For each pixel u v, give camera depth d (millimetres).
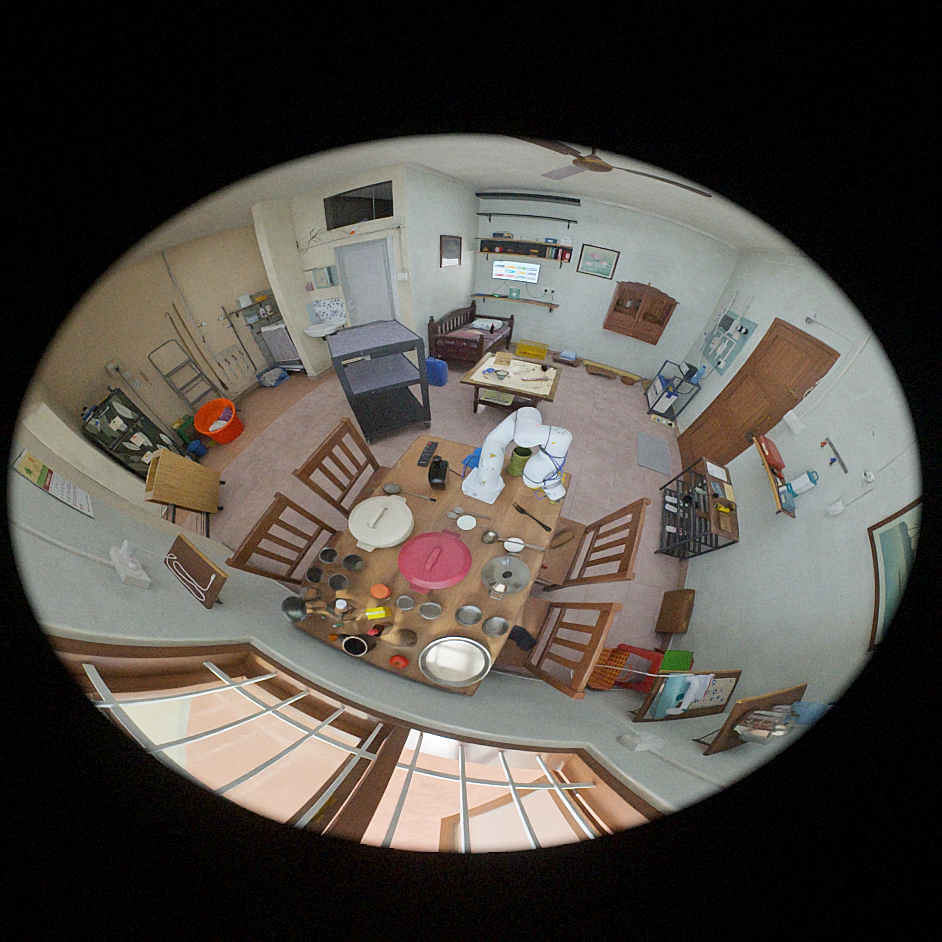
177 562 570
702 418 1942
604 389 2851
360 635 717
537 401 2038
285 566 1588
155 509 1532
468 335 2426
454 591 886
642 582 1571
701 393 1987
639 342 2534
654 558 1671
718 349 1536
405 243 1162
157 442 1418
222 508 1796
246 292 1655
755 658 509
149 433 1293
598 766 227
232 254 955
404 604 824
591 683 1006
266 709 259
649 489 2021
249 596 872
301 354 2446
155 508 1530
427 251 1400
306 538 1115
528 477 872
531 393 1907
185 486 1347
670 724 415
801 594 478
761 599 723
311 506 1865
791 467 791
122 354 780
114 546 320
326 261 1372
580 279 1986
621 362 2970
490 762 317
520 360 2245
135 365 1027
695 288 1363
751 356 1100
